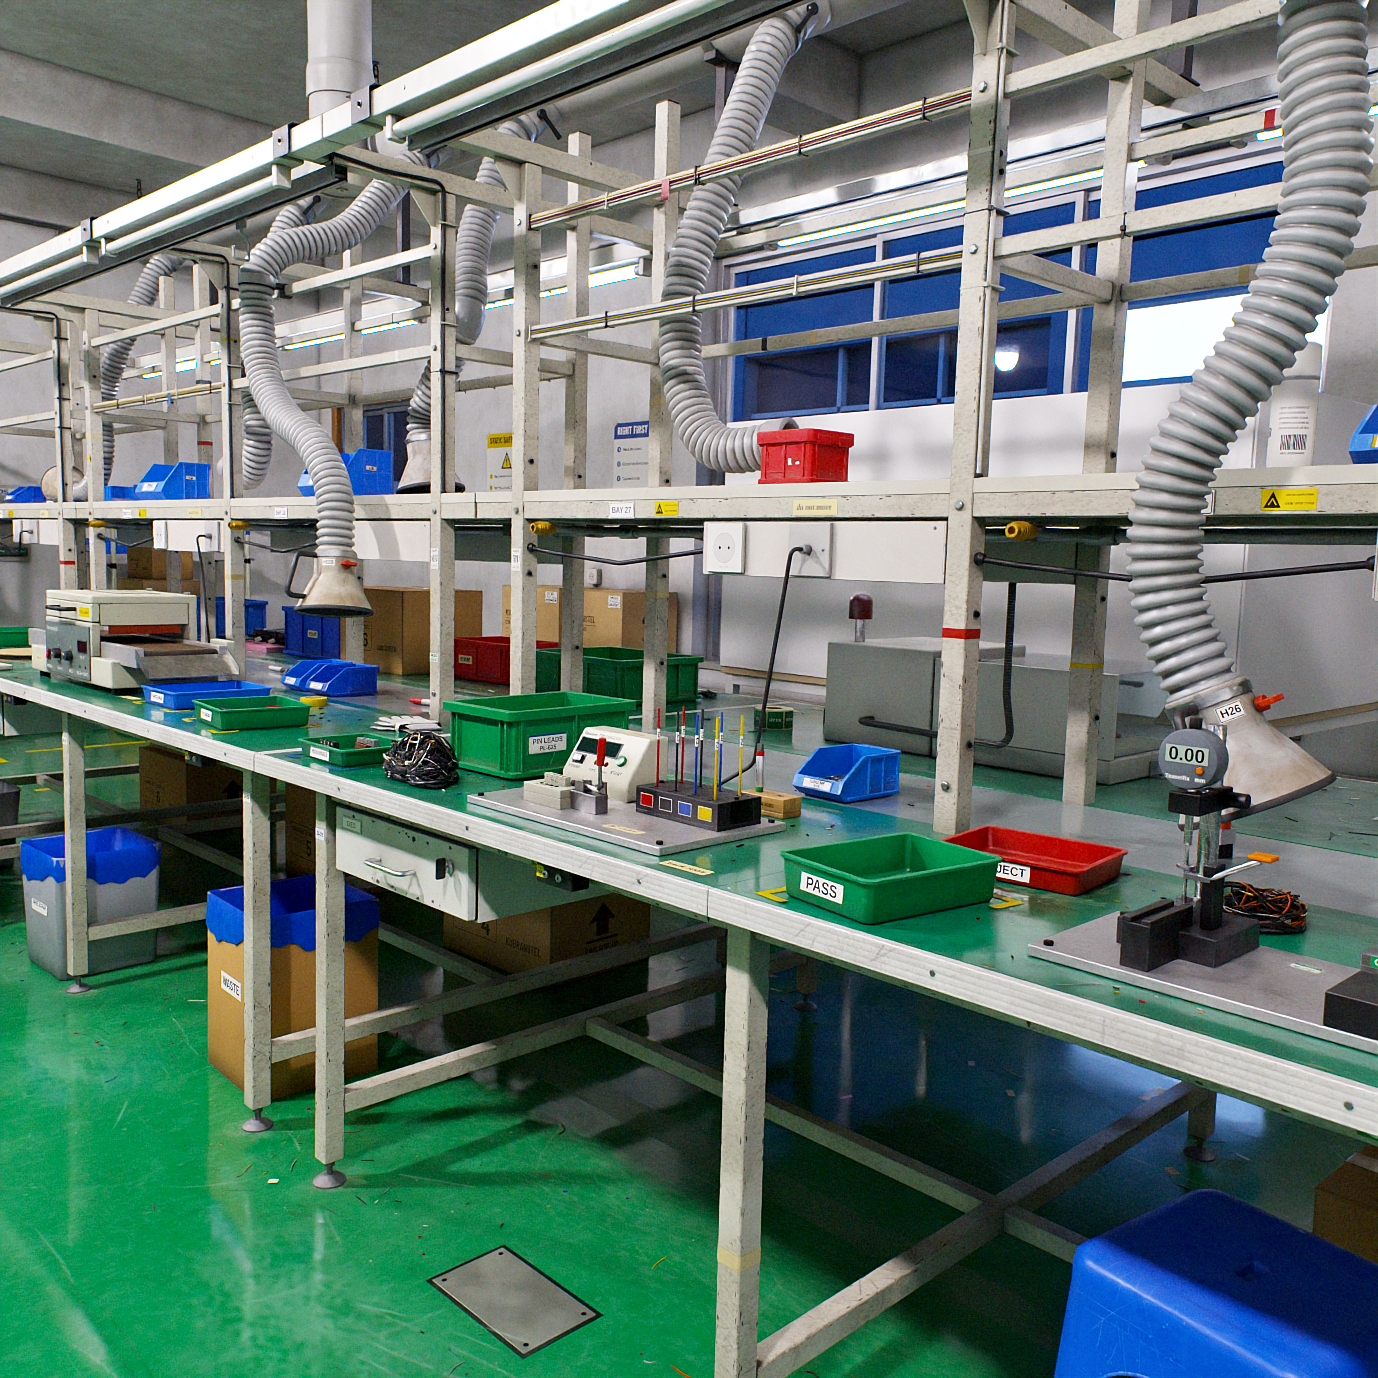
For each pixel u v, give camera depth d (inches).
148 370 186.97
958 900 55.43
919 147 214.97
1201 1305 49.53
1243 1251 53.54
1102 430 78.09
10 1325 75.43
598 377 279.04
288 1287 79.40
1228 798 49.28
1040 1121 105.35
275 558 365.64
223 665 123.71
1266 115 70.72
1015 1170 96.82
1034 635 115.81
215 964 110.54
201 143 259.86
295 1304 77.67
